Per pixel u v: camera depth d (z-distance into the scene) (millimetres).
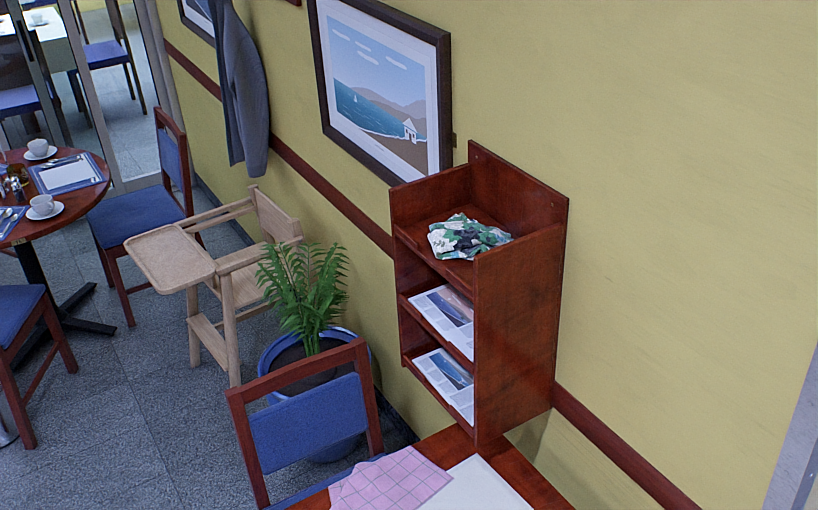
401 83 2049
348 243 2839
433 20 1825
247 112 3021
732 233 1257
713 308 1350
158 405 3225
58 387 3345
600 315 1643
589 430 1823
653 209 1397
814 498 1404
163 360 3462
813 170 1092
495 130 1754
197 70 3882
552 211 1648
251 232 4062
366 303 2887
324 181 2825
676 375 1495
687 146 1278
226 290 2819
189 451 3006
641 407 1627
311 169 2905
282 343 2933
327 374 2807
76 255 4224
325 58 2432
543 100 1567
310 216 3118
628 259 1503
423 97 1972
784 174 1135
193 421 3139
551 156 1606
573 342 1768
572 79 1469
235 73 2924
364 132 2362
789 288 1195
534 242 1606
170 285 2686
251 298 2934
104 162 3472
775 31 1071
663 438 1597
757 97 1131
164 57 4365
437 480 1891
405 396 2858
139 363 3452
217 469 2924
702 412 1466
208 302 3810
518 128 1674
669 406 1545
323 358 2112
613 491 1833
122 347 3551
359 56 2215
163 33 4283
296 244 2887
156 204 3666
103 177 3339
